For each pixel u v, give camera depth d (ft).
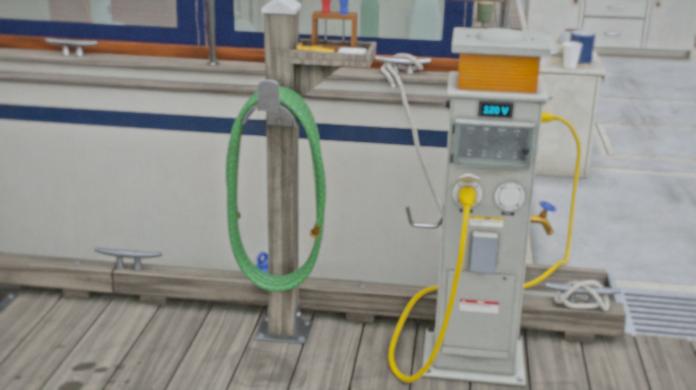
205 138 11.246
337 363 9.696
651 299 11.198
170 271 10.745
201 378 9.386
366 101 10.731
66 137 11.504
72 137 11.493
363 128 10.911
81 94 11.253
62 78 11.145
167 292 10.713
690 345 10.208
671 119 18.353
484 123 8.365
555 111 14.752
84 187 11.739
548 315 10.136
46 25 11.390
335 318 10.590
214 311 10.691
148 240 11.905
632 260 12.209
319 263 11.684
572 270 11.430
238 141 9.067
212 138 11.233
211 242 11.787
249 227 11.628
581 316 10.085
